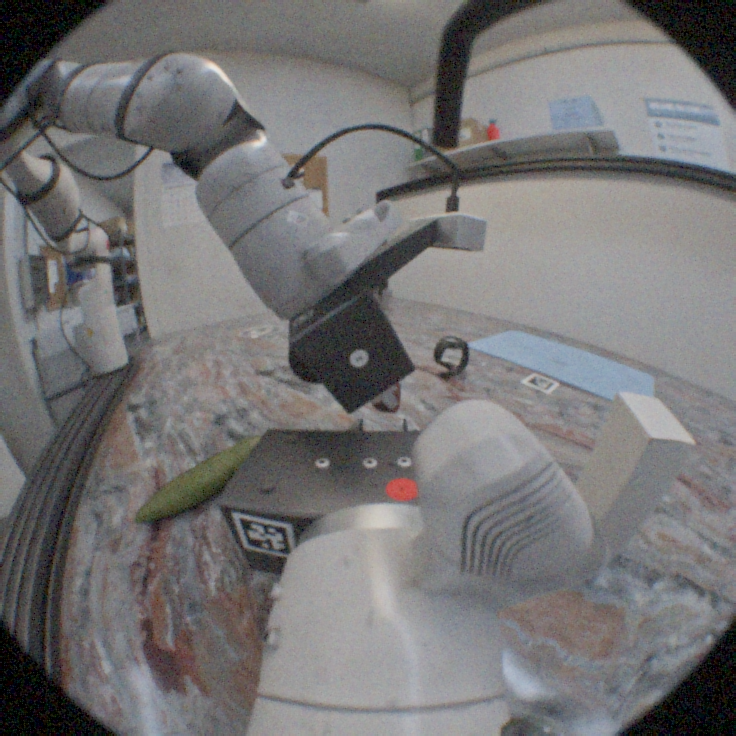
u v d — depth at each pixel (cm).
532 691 5.6
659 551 10.5
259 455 12.2
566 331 69.4
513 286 81.9
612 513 10.4
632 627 6.2
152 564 14.1
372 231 13.6
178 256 120.0
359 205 168.8
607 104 53.1
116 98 6.3
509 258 80.0
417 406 38.9
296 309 17.2
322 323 14.3
